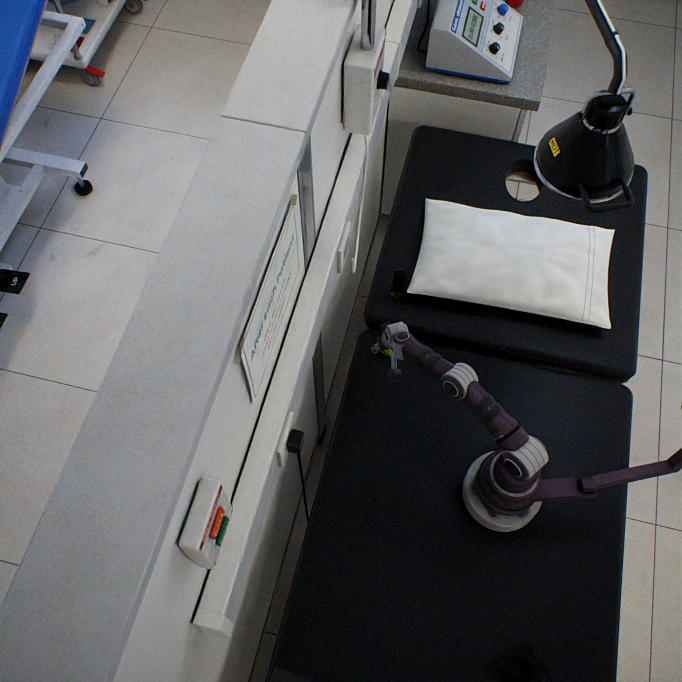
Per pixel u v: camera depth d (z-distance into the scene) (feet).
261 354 3.972
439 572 5.038
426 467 5.400
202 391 3.043
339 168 5.307
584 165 4.286
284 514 6.354
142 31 11.094
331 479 5.350
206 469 3.438
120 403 3.015
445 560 5.077
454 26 6.579
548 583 5.005
